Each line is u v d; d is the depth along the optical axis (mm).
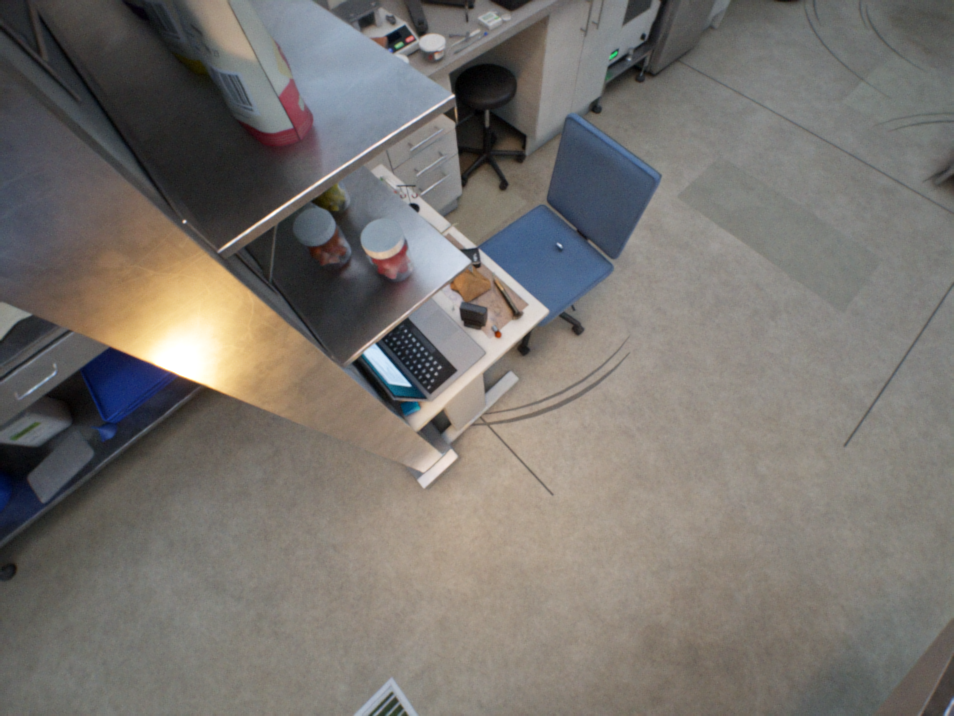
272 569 1617
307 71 411
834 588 1484
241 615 1554
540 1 1585
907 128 2423
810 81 2635
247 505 1724
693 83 2670
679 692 1387
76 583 1624
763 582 1508
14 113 170
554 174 1554
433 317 1208
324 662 1479
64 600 1599
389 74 400
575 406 1828
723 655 1423
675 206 2251
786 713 1343
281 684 1456
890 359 1833
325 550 1638
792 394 1793
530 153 2465
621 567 1560
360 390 647
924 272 2008
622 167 1260
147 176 311
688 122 2519
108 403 1657
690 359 1887
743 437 1731
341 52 421
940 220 2133
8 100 166
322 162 354
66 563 1657
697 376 1852
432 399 1110
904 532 1544
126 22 479
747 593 1497
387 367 1040
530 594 1540
